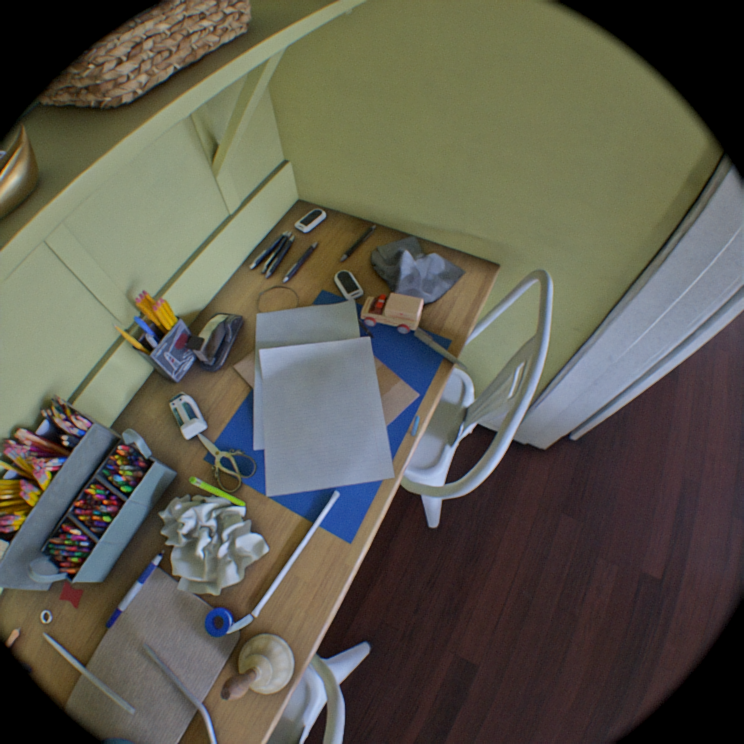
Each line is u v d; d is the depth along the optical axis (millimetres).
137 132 287
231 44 356
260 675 459
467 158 649
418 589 1215
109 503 552
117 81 281
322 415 675
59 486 525
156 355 644
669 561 1191
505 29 447
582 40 408
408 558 1259
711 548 1192
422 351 728
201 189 678
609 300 746
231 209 765
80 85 276
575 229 659
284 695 496
